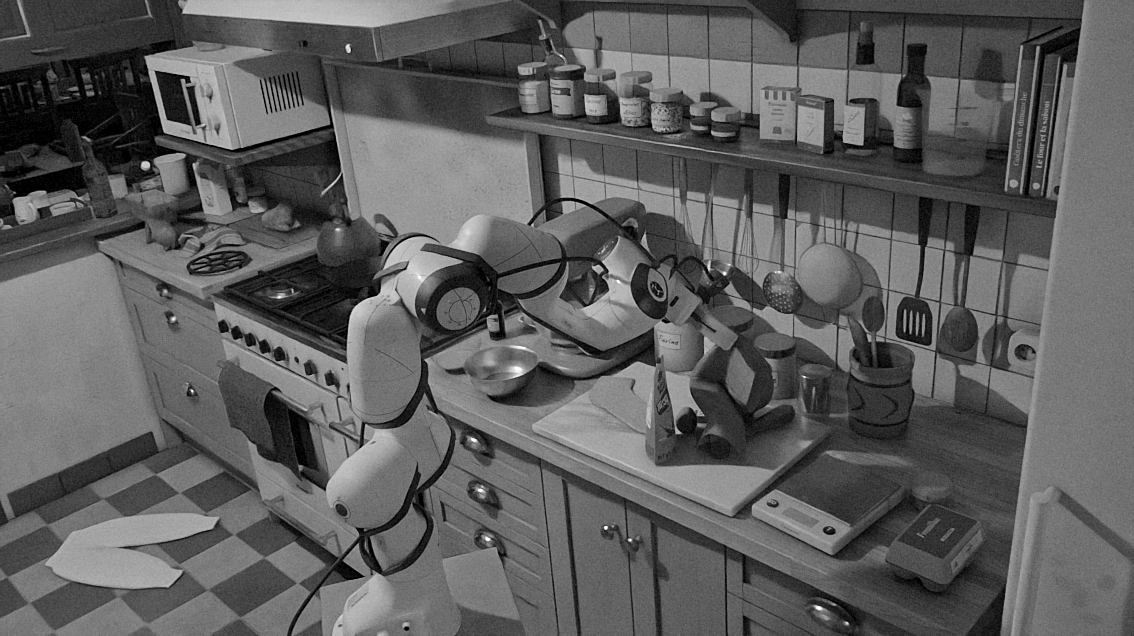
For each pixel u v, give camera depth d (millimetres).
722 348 1771
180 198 3684
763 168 1863
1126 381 1105
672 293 1761
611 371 2293
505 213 2766
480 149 2743
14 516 3541
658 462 1885
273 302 2906
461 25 2304
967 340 1899
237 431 3334
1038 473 1219
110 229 3471
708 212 2238
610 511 2013
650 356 2348
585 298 2404
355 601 1685
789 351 2076
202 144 3156
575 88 2230
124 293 3617
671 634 2030
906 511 1731
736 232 2277
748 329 2145
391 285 1476
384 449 1548
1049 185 1522
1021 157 1531
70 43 3280
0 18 3122
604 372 2292
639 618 2075
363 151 3156
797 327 2251
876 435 1940
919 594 1538
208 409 3454
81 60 6707
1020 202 1548
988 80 1761
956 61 1787
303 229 3432
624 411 2067
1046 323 1146
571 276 2215
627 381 2186
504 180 2718
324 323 2737
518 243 1486
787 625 1766
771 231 2207
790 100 1892
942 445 1910
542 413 2140
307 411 2660
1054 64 1457
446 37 2281
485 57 2664
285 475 3075
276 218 3361
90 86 7299
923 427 1973
